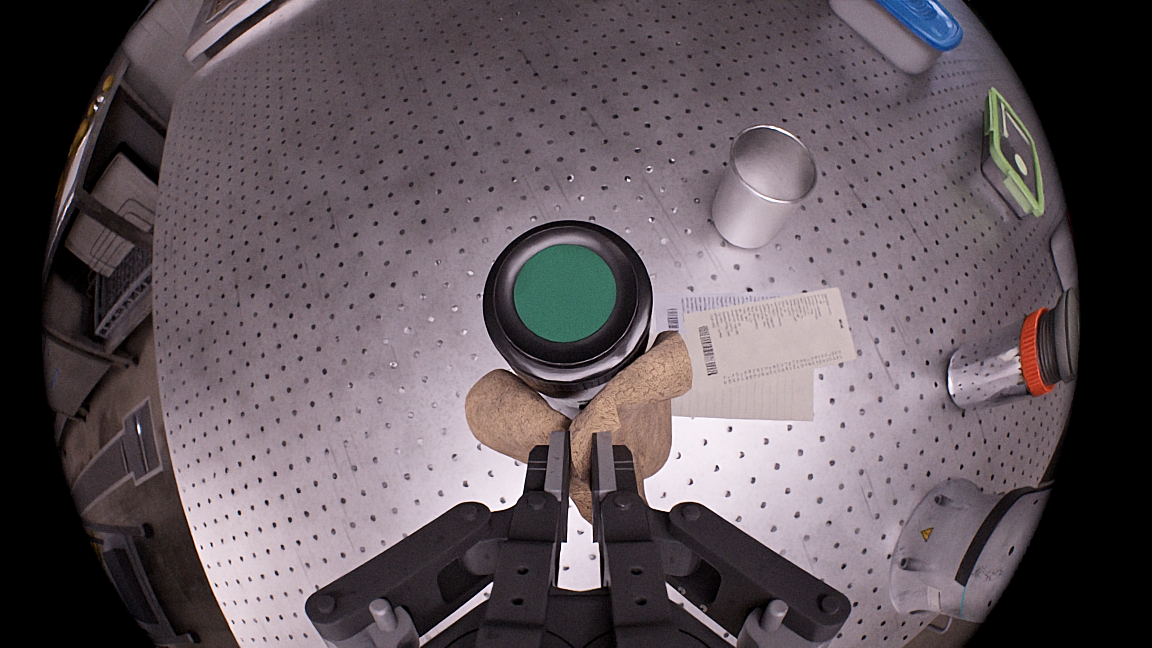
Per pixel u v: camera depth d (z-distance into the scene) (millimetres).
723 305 406
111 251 1231
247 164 516
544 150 464
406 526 384
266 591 374
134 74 887
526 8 529
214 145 541
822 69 465
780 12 496
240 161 521
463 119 486
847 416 368
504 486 386
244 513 398
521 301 177
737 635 96
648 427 265
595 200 444
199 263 486
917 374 368
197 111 579
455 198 460
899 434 356
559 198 448
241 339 449
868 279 397
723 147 447
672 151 450
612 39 499
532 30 515
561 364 170
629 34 499
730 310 403
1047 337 192
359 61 538
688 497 368
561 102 479
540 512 120
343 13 581
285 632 360
